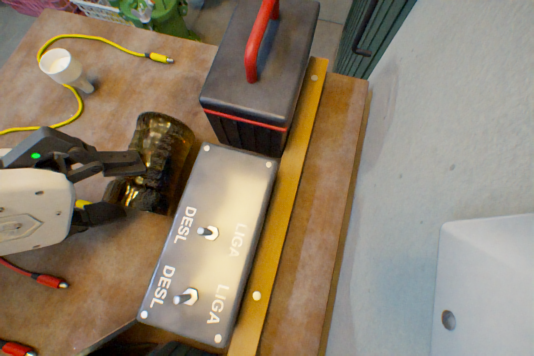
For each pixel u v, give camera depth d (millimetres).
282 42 258
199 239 230
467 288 78
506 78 134
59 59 334
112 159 230
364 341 210
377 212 254
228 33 262
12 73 385
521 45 130
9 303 292
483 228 78
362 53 488
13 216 185
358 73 675
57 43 401
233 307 214
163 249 228
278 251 279
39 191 191
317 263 304
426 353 138
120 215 293
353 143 349
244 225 234
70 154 196
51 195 192
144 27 1024
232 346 253
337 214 321
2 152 183
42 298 293
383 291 201
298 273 300
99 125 359
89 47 399
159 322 211
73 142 195
